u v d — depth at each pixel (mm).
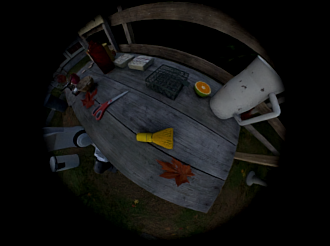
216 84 295
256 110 558
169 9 248
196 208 134
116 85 282
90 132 209
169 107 245
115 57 390
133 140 208
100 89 279
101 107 234
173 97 259
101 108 236
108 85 285
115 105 247
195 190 158
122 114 235
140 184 165
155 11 282
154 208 590
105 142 201
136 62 291
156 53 737
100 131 213
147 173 178
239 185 635
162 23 674
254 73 75
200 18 244
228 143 205
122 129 218
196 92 245
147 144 206
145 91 267
